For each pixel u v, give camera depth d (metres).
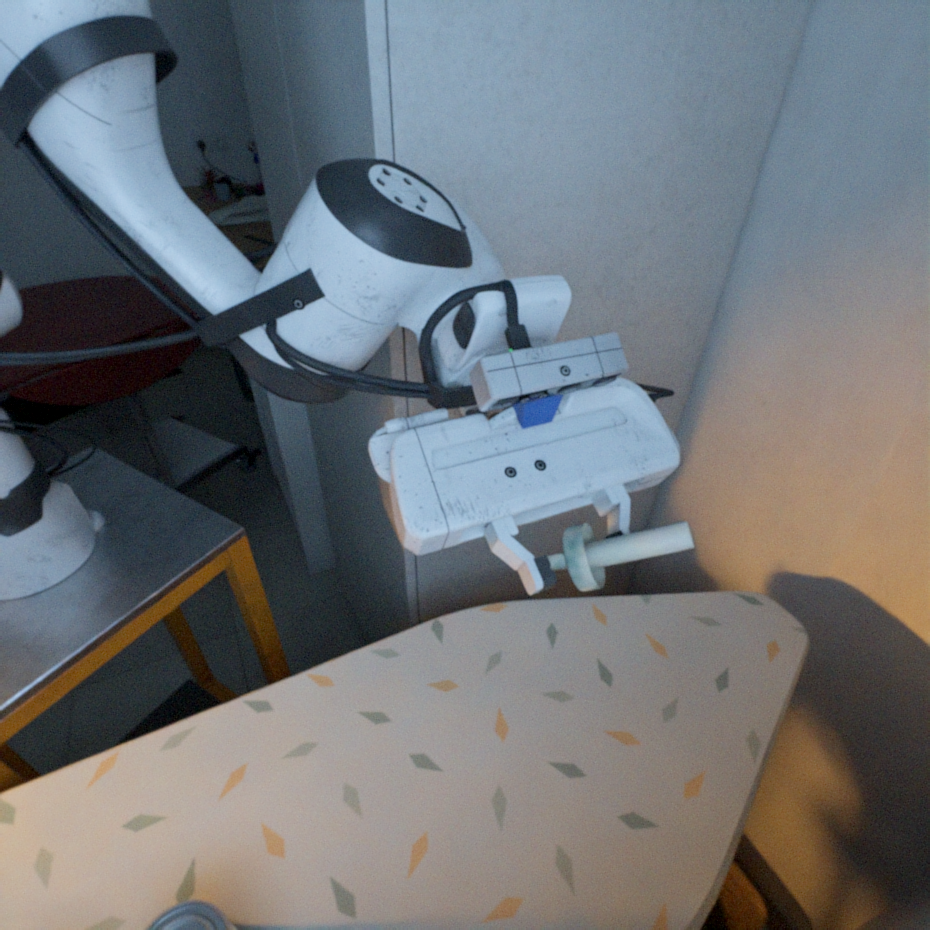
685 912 0.459
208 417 2.686
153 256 0.365
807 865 0.996
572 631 0.682
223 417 2.688
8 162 2.428
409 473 0.324
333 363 0.380
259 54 0.812
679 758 0.560
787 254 0.730
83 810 0.515
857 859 0.892
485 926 0.450
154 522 0.783
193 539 0.757
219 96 2.634
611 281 0.717
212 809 0.517
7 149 2.403
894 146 0.594
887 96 0.588
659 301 0.779
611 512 0.360
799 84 0.662
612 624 0.691
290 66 0.679
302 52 0.619
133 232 0.356
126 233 0.358
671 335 0.832
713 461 0.940
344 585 1.699
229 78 2.613
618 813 0.519
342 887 0.470
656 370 0.863
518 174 0.575
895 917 0.768
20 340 1.633
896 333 0.640
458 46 0.483
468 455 0.340
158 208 0.360
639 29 0.548
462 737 0.574
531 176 0.583
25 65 0.288
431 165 0.530
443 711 0.597
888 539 0.712
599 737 0.576
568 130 0.573
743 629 0.688
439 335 0.365
